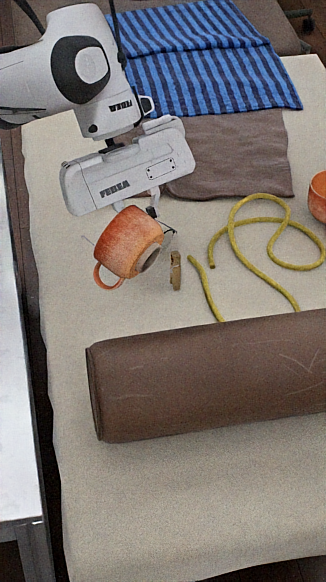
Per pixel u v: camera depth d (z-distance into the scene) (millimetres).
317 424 1282
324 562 1742
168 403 1183
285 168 1735
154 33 2158
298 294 1484
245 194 1669
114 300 1474
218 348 1202
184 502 1187
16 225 2506
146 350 1196
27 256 2409
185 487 1205
